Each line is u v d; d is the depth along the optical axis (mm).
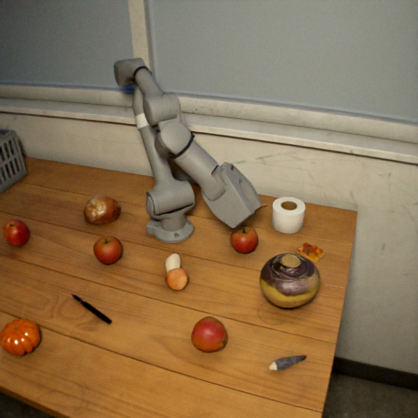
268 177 1261
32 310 928
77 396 752
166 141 907
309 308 911
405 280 1292
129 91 1330
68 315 915
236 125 1201
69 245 1113
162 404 738
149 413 724
